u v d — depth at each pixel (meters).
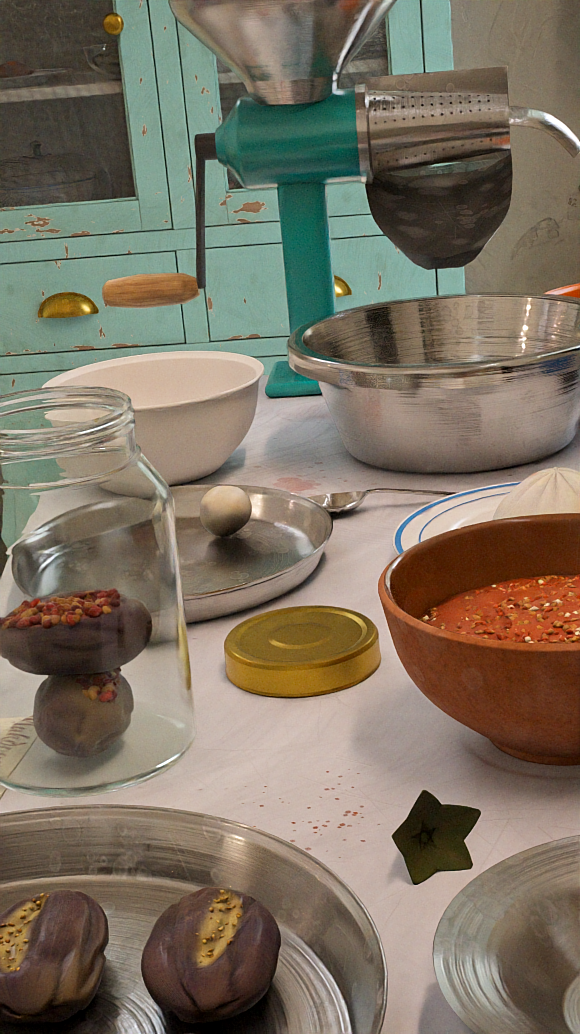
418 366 1.034
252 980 0.528
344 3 1.190
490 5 2.869
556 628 0.686
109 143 2.962
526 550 0.771
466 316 1.238
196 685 0.803
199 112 2.547
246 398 1.106
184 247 2.620
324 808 0.674
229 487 0.996
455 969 0.516
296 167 1.273
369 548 0.968
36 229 2.629
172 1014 0.544
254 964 0.533
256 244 2.620
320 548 0.914
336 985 0.551
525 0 2.861
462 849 0.623
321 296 1.322
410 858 0.618
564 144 1.265
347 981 0.545
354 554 0.961
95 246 2.631
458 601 0.741
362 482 1.092
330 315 1.209
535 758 0.694
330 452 1.166
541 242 3.001
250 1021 0.537
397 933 0.583
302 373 1.098
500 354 1.230
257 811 0.677
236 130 1.266
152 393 1.209
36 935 0.553
